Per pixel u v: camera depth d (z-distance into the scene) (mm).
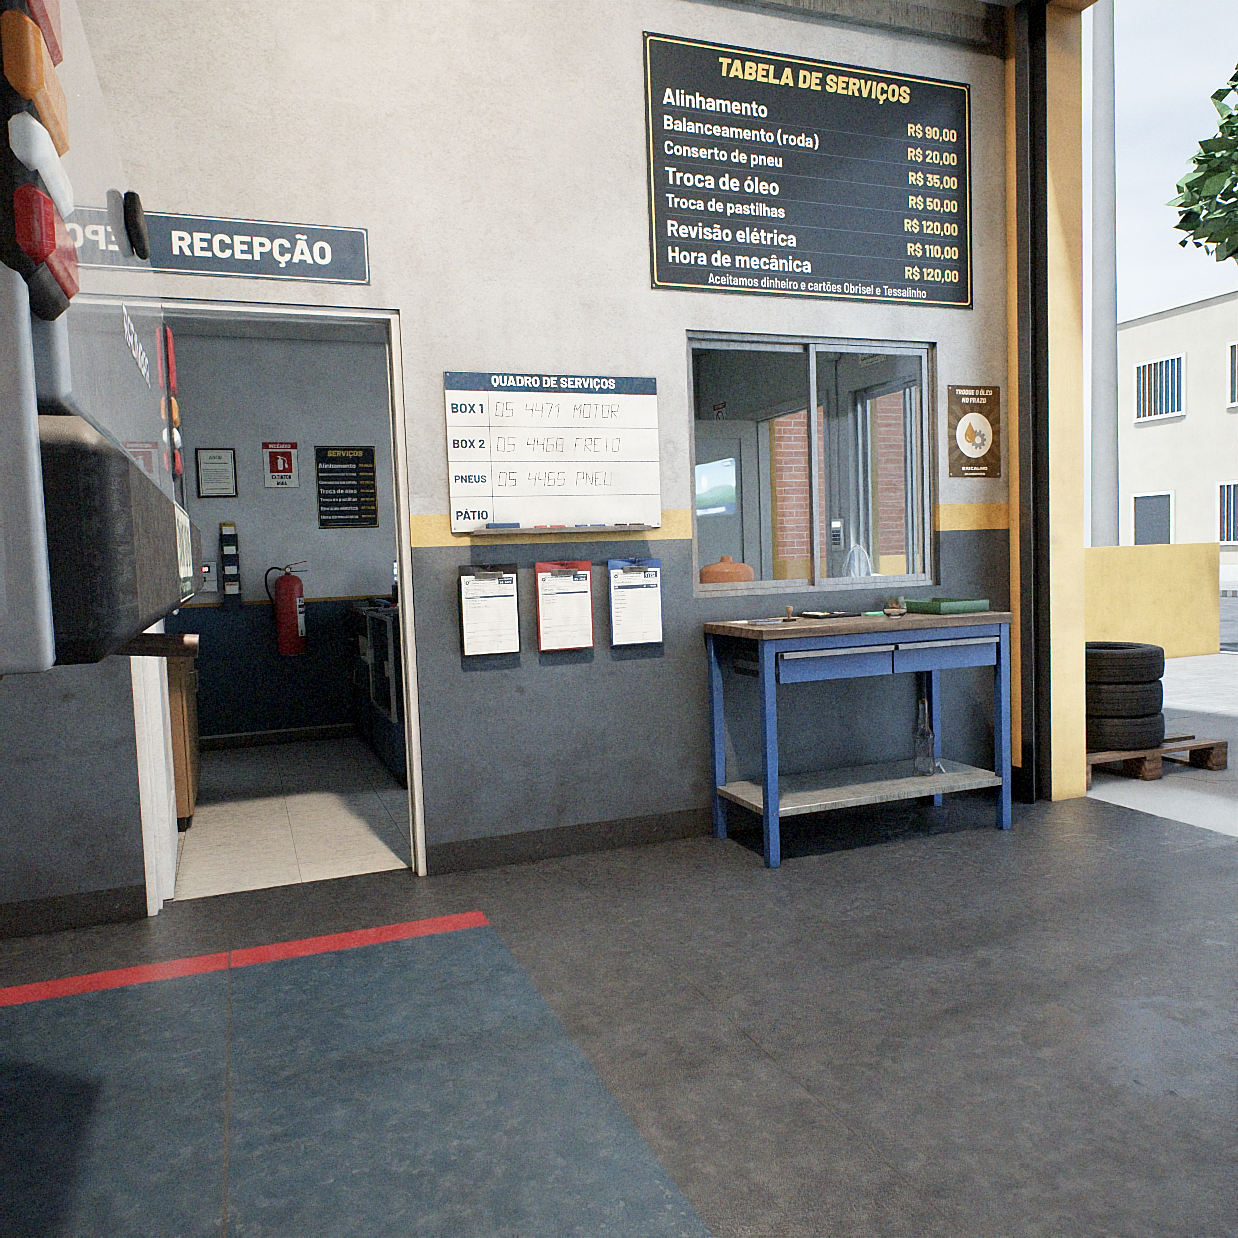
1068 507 4486
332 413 6736
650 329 3996
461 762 3808
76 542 697
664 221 3990
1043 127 4352
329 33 3511
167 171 3351
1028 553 4442
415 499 3697
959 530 4585
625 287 3949
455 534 3757
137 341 1428
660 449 4037
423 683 3741
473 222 3724
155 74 3324
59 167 698
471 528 3765
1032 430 4480
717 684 4097
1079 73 4388
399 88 3605
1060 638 4507
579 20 3830
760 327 4170
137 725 3414
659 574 4025
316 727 6799
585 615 3921
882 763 4445
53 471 690
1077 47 4377
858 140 4289
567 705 3949
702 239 4052
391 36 3586
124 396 1200
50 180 687
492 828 3864
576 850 3991
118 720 3379
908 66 4365
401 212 3629
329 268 3545
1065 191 4392
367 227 3589
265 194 3463
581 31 3835
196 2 3357
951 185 4471
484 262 3745
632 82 3918
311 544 6729
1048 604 4481
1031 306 4444
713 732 4111
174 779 4522
